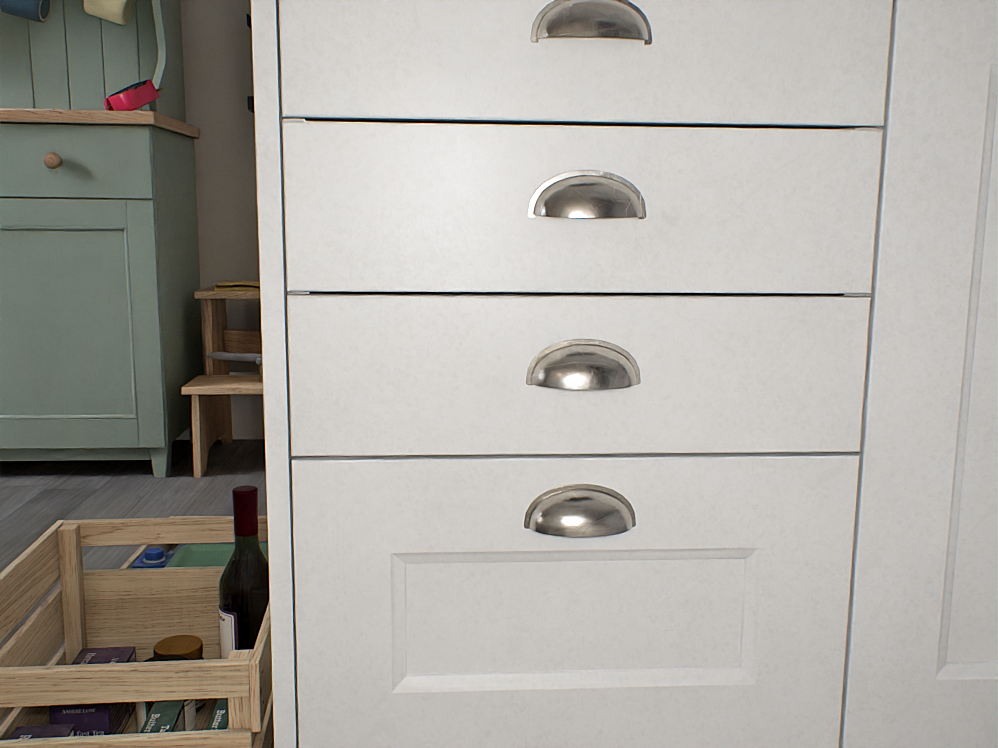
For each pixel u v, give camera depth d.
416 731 0.884
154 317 2.361
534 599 0.880
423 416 0.836
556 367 0.816
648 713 0.897
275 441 0.831
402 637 0.874
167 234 2.436
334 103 0.789
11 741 0.895
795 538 0.878
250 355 2.477
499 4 0.784
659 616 0.891
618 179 0.812
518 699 0.886
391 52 0.785
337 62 0.783
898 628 0.900
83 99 2.665
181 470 2.517
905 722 0.916
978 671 0.918
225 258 2.796
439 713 0.882
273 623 0.858
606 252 0.824
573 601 0.883
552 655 0.890
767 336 0.846
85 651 1.282
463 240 0.814
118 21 2.453
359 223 0.806
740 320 0.842
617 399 0.846
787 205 0.828
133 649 1.289
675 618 0.893
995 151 0.842
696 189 0.820
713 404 0.852
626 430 0.851
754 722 0.906
